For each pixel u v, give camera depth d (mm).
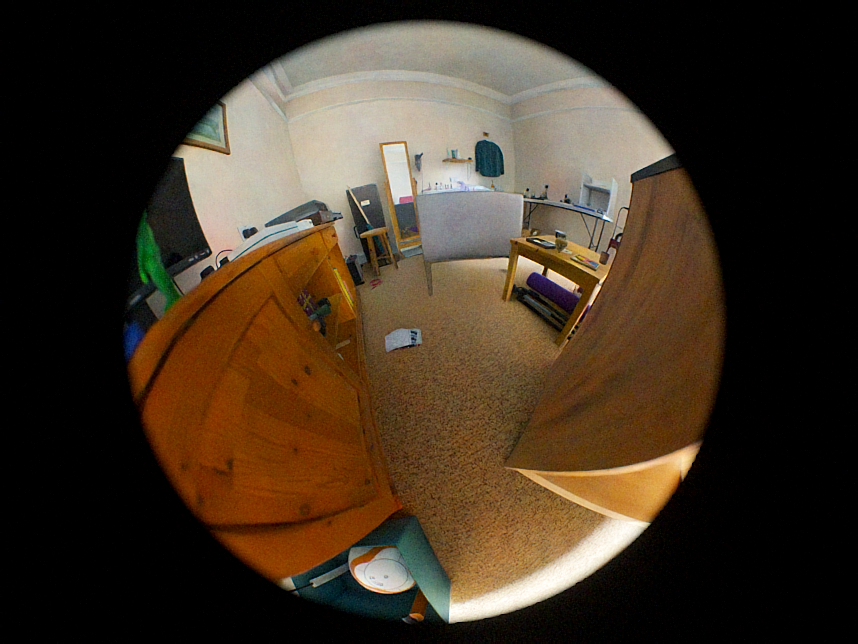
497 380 642
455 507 302
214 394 68
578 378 291
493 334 844
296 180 1008
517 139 1375
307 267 415
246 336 147
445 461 433
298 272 350
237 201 314
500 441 452
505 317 930
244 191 343
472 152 1549
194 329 58
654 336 76
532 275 1077
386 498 271
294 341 267
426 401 621
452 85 666
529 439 359
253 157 307
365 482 251
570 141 733
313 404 249
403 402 628
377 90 602
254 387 130
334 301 773
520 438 437
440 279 1400
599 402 158
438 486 367
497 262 1572
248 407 107
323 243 635
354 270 1481
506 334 829
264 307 203
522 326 854
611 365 170
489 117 1124
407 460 448
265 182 510
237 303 133
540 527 163
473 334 866
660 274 69
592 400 182
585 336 362
